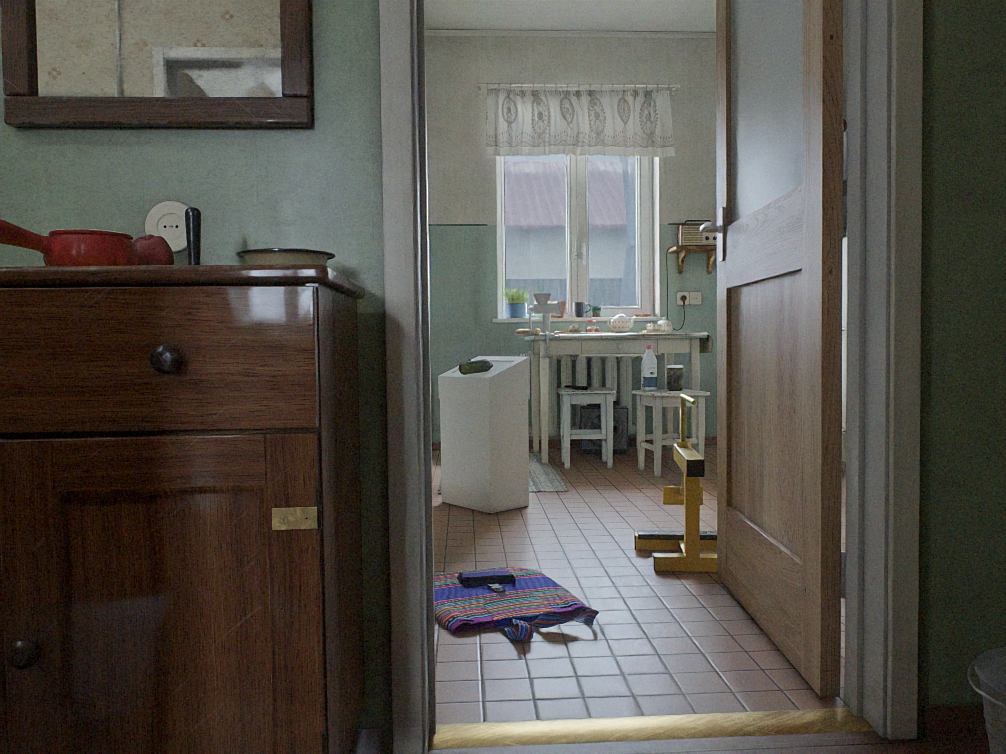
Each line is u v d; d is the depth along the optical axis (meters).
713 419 5.358
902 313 1.339
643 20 5.026
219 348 0.915
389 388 1.296
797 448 1.674
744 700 1.533
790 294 1.706
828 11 1.473
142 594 0.915
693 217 5.297
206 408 0.917
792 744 1.362
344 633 1.095
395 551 1.307
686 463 2.326
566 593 2.150
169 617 0.920
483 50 5.177
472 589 2.194
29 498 0.890
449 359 5.243
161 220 1.271
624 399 5.203
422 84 1.360
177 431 0.935
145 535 0.913
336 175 1.291
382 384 1.309
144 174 1.274
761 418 1.921
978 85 1.345
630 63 5.234
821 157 1.487
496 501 3.257
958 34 1.340
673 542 2.647
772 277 1.820
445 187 5.198
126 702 0.918
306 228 1.292
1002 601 1.384
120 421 0.912
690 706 1.510
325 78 1.284
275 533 0.924
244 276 0.918
